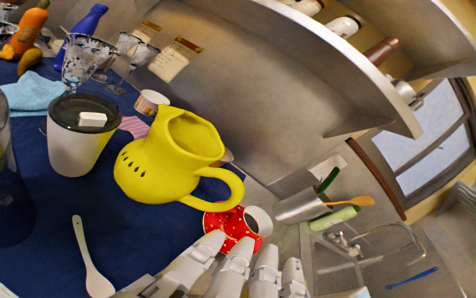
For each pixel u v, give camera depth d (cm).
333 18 29.5
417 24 13.8
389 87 19.4
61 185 15.3
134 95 46.4
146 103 39.7
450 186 38.4
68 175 15.8
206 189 36.5
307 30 19.2
